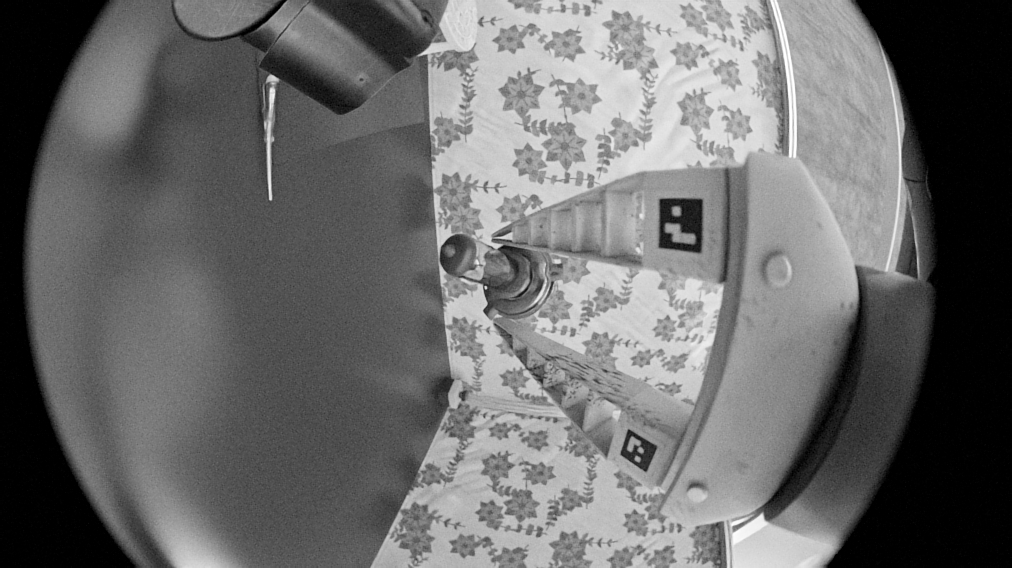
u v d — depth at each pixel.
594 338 0.733
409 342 0.621
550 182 0.607
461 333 0.840
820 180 0.387
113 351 0.074
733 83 0.380
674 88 0.442
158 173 0.118
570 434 0.786
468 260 0.106
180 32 0.080
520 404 0.892
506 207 0.656
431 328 0.741
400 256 0.560
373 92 0.094
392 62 0.085
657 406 0.070
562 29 0.457
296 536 0.227
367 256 0.452
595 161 0.562
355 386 0.427
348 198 0.390
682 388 0.723
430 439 0.766
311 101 0.278
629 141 0.523
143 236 0.112
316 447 0.320
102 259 0.070
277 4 0.051
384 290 0.511
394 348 0.556
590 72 0.485
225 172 0.191
